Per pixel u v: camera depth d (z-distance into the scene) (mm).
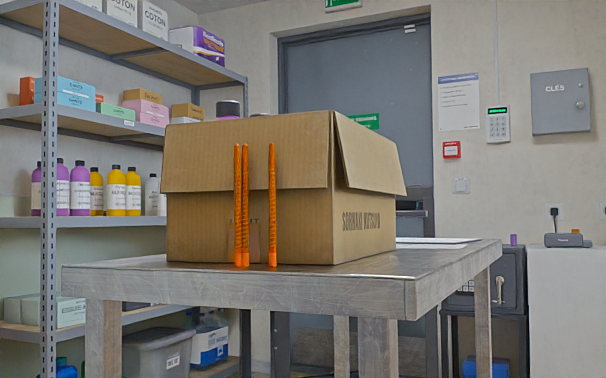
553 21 2715
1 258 2290
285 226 719
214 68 3045
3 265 2298
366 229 832
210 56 3102
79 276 752
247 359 2463
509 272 2451
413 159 3167
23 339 2054
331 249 693
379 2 3103
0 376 2262
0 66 2310
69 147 2636
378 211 903
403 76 3210
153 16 2661
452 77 2912
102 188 2585
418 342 3118
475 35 2874
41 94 2160
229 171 740
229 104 820
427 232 2146
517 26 2787
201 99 3599
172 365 2747
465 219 2861
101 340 747
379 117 3263
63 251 2584
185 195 782
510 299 2445
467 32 2891
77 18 2341
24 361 2372
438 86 2942
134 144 3012
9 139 2343
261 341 3347
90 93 2298
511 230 2765
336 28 3326
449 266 738
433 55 2963
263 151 725
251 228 737
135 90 2857
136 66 3047
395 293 565
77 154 2678
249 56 3454
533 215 2724
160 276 694
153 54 2863
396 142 3213
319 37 3407
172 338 2718
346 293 588
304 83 3482
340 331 1595
